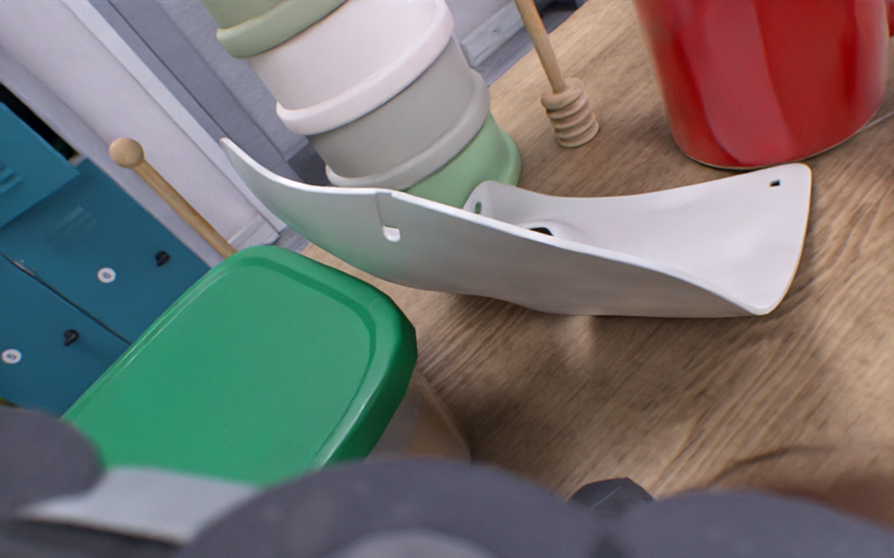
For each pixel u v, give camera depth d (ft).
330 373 0.468
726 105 0.594
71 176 3.872
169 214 5.391
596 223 0.683
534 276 0.397
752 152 0.625
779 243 0.557
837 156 0.610
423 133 0.736
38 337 4.477
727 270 0.565
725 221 0.622
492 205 0.791
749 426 0.471
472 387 0.646
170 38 5.597
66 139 4.122
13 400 4.553
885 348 0.458
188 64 5.770
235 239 6.580
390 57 0.672
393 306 0.479
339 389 0.449
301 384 0.477
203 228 0.810
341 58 0.654
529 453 0.555
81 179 4.222
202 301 0.672
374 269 0.471
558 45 1.114
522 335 0.661
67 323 4.553
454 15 7.092
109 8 5.220
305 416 0.447
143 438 0.539
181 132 5.969
